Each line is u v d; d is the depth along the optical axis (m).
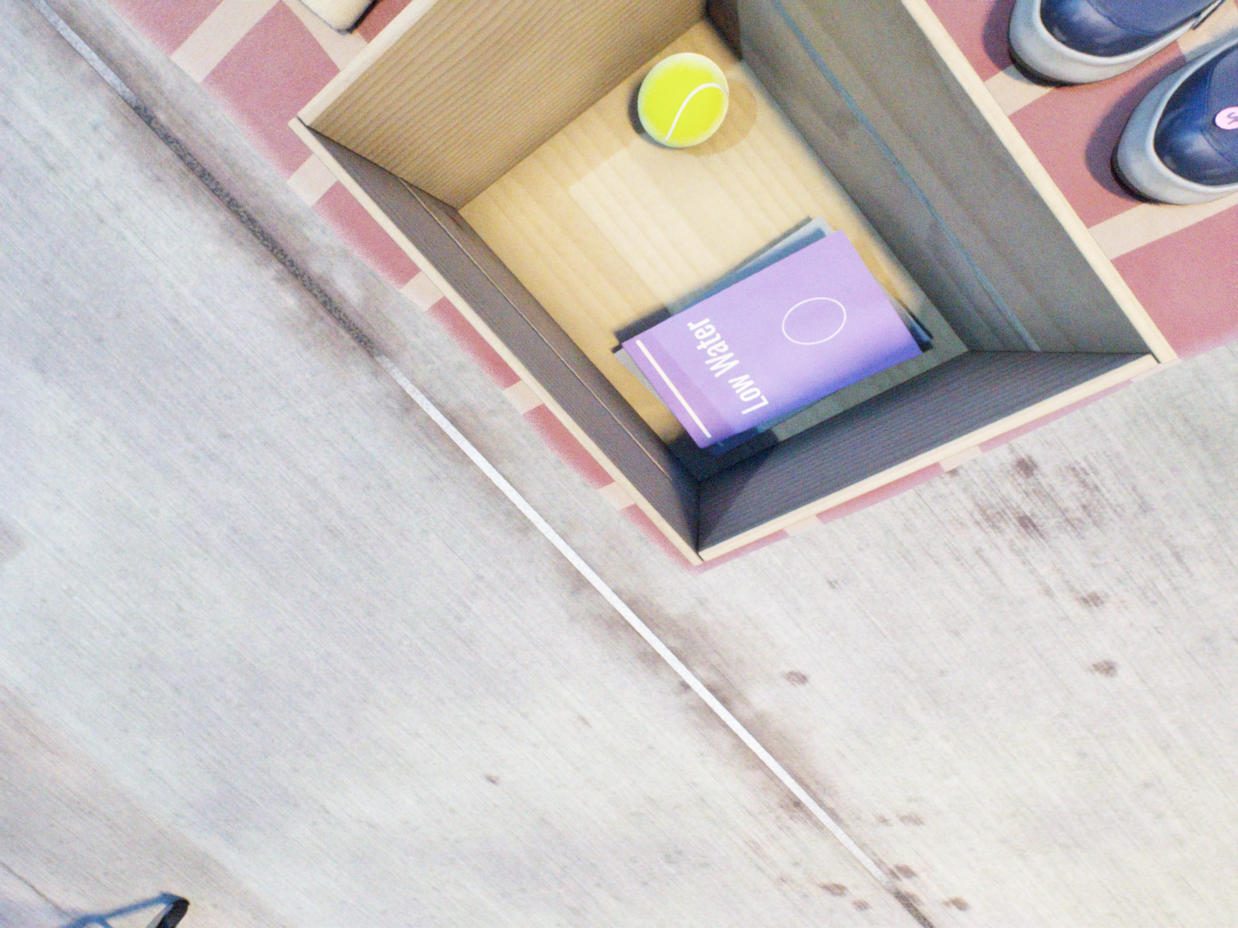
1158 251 0.383
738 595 0.546
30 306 0.584
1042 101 0.369
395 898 0.830
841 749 0.586
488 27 0.280
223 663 0.721
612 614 0.581
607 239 0.436
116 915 1.010
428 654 0.649
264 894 0.893
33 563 0.722
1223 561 0.452
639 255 0.435
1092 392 0.253
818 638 0.546
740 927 0.711
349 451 0.572
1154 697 0.503
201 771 0.811
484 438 0.538
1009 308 0.328
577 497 0.542
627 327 0.455
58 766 0.876
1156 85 0.346
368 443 0.565
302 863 0.844
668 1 0.338
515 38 0.298
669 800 0.658
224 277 0.531
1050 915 0.611
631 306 0.449
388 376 0.536
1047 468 0.453
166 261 0.536
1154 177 0.342
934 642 0.524
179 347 0.567
